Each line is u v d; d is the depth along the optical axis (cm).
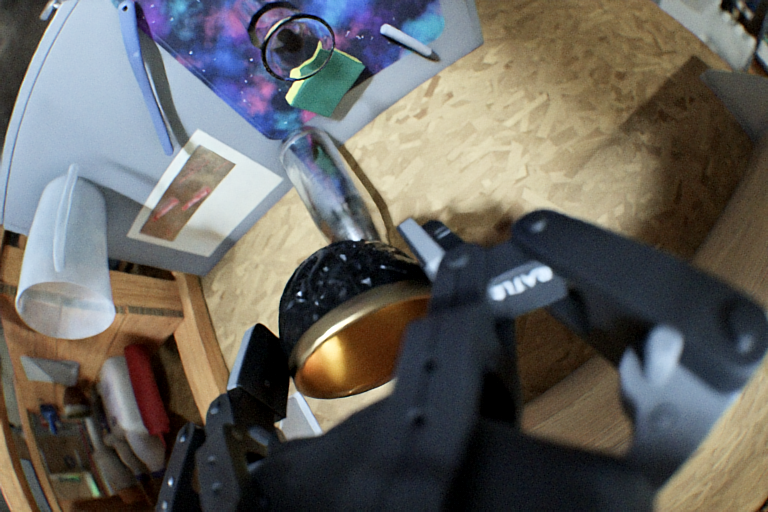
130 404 35.2
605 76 28.5
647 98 25.5
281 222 44.0
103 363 38.0
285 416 8.6
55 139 14.8
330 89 30.2
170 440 47.8
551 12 33.3
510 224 31.0
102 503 30.0
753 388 10.6
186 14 16.0
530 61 33.5
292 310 9.4
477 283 5.5
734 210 15.2
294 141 33.2
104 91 16.1
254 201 41.7
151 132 23.4
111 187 24.4
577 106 29.8
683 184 22.3
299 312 9.1
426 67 36.7
